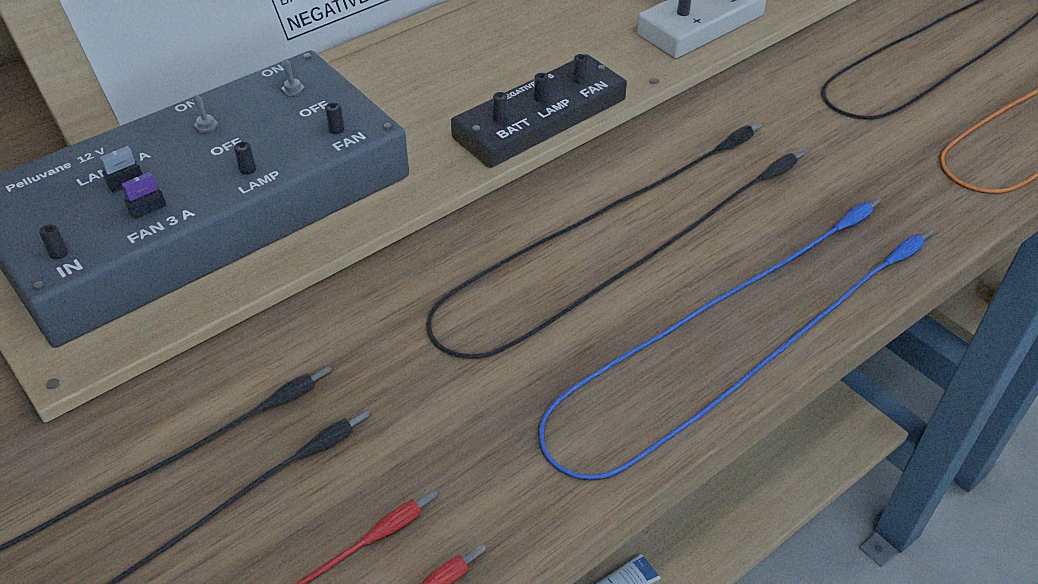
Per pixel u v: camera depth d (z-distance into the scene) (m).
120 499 0.578
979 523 1.564
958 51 0.886
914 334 1.534
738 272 0.703
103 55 0.766
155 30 0.783
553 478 0.588
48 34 0.744
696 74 0.844
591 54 0.862
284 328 0.666
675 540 1.273
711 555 1.259
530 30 0.887
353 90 0.751
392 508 0.574
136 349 0.638
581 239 0.725
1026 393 1.417
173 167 0.689
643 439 0.607
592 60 0.822
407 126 0.794
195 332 0.649
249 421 0.615
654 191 0.761
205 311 0.660
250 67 0.828
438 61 0.855
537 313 0.676
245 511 0.573
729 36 0.881
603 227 0.734
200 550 0.557
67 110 0.760
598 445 0.604
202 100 0.741
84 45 0.758
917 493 1.432
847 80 0.858
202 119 0.714
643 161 0.785
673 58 0.859
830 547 1.534
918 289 0.692
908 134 0.808
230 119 0.726
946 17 0.921
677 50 0.850
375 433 0.609
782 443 1.374
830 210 0.747
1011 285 1.143
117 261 0.629
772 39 0.887
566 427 0.613
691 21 0.857
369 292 0.689
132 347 0.639
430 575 0.537
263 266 0.689
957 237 0.727
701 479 0.616
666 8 0.871
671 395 0.630
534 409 0.622
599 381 0.637
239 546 0.558
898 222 0.738
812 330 0.667
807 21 0.907
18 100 0.833
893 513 1.495
